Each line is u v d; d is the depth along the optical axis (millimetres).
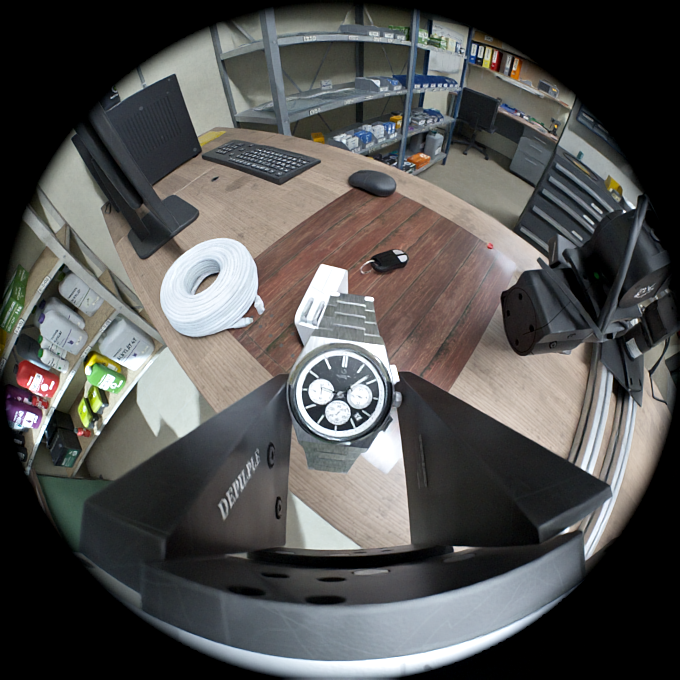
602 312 106
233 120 839
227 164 576
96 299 700
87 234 650
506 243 436
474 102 1611
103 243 750
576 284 147
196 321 317
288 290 393
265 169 518
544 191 994
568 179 825
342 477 286
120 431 1153
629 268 85
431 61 1238
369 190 477
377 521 261
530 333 161
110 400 936
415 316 369
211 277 414
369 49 898
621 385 290
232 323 356
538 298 148
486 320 364
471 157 2272
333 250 424
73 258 465
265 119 749
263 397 80
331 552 59
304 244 432
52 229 473
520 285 168
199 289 405
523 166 1960
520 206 1889
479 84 1746
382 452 296
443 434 56
